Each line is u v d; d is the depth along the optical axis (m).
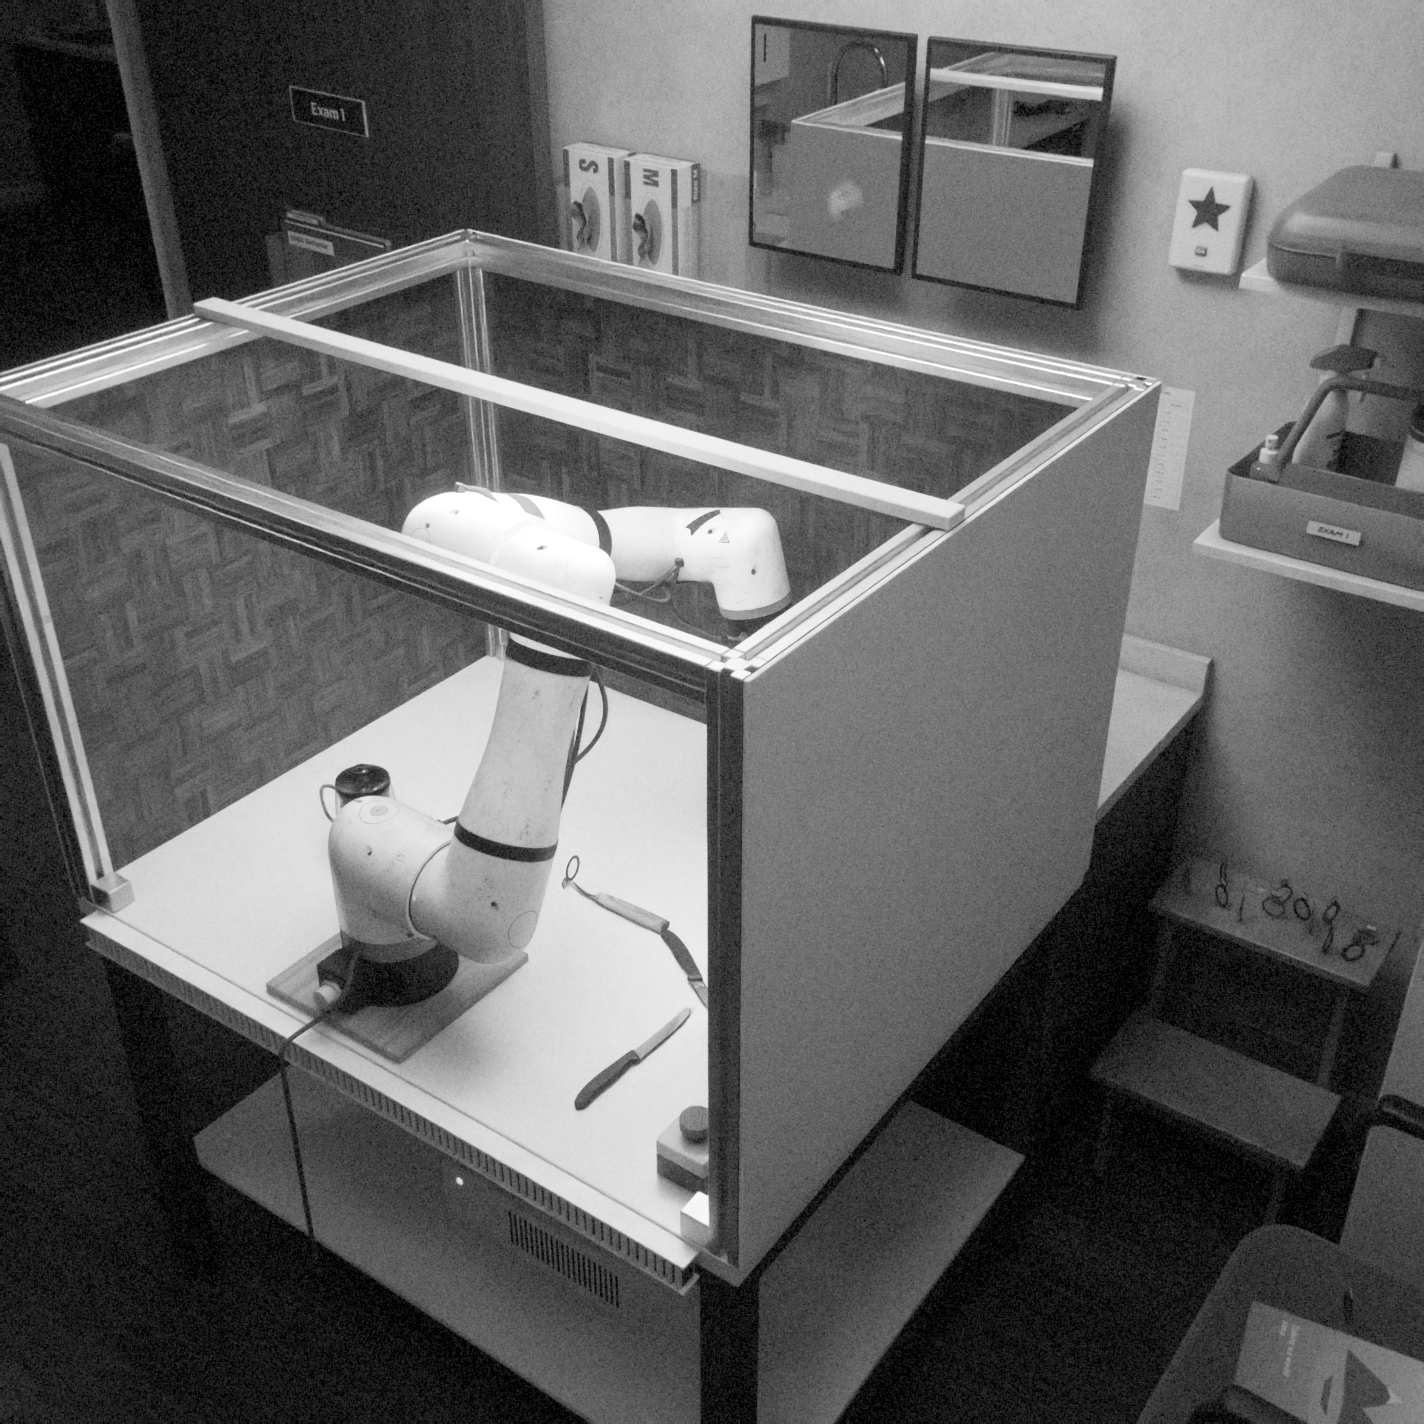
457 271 2.573
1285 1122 2.710
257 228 3.521
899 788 1.744
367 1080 2.042
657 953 2.242
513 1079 2.039
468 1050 2.082
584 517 2.147
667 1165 1.890
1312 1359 2.081
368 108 3.171
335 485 2.516
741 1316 1.872
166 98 3.521
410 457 2.630
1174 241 2.478
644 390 2.507
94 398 2.131
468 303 2.589
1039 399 2.125
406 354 2.051
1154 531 2.733
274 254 3.523
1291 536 2.306
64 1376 2.600
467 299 2.587
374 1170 2.630
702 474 2.512
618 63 2.950
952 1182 2.610
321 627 2.584
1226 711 2.801
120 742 2.333
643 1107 1.998
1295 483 2.397
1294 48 2.304
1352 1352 2.091
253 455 2.369
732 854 1.512
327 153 3.292
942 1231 2.528
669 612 2.681
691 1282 1.834
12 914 3.560
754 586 2.263
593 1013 2.140
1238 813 2.875
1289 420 2.525
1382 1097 2.166
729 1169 1.726
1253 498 2.314
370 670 2.706
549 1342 2.360
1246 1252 2.238
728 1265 1.803
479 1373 2.594
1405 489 2.310
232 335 2.228
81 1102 3.090
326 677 2.627
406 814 2.058
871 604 1.554
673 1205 1.870
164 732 2.392
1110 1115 2.857
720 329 2.374
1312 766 2.754
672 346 2.439
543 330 2.575
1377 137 2.292
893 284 2.817
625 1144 1.948
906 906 1.864
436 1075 2.045
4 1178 2.937
